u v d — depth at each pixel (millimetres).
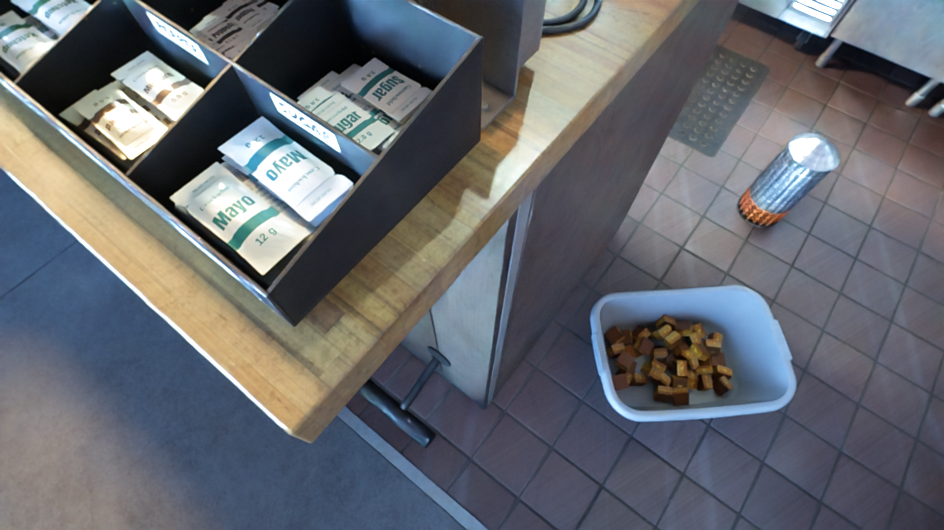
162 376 1377
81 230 357
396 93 369
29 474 1257
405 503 1234
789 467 1282
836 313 1485
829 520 1225
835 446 1308
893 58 1757
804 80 1948
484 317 720
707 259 1568
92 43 378
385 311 330
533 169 393
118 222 361
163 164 332
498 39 381
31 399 1344
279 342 319
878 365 1411
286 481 1255
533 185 420
